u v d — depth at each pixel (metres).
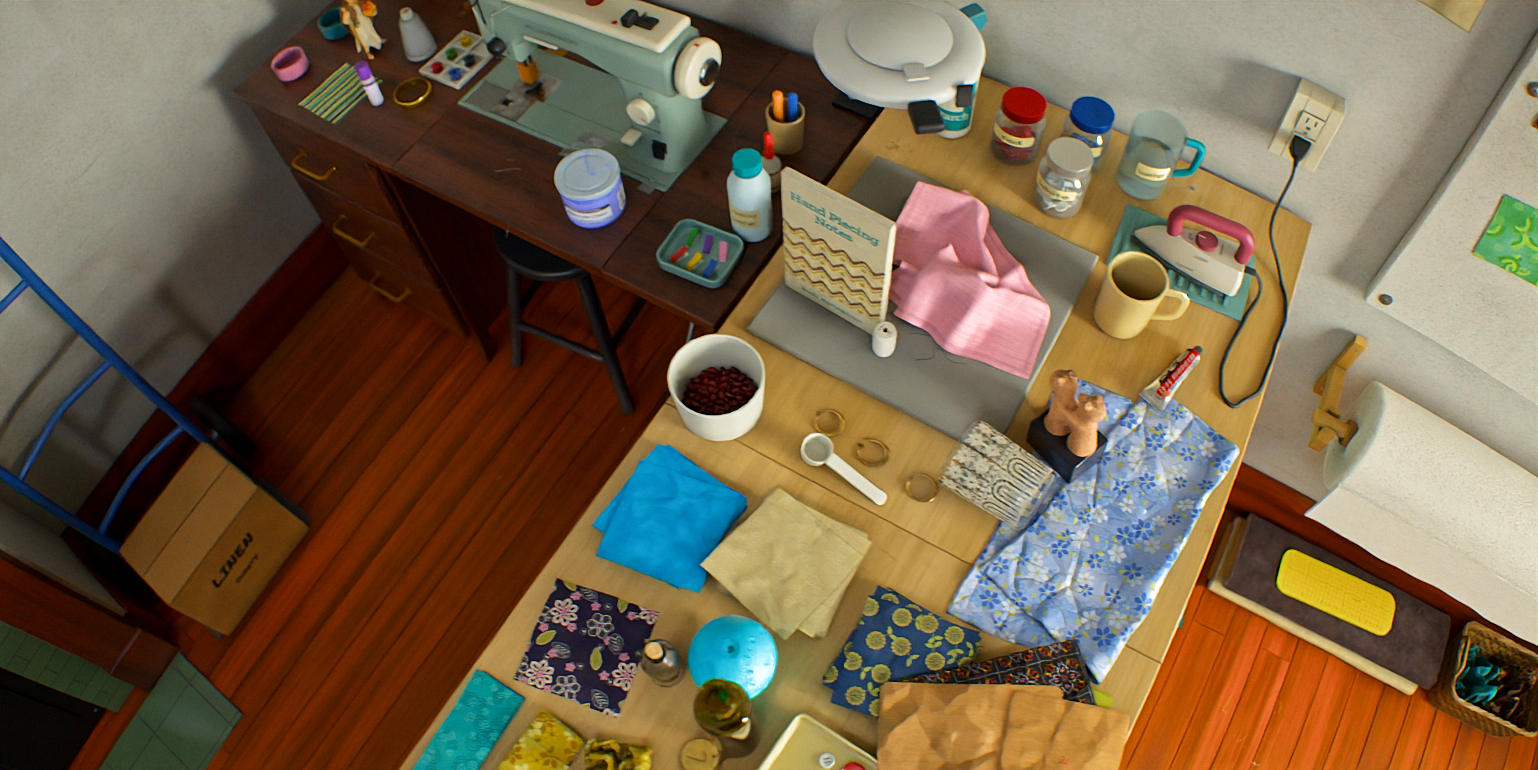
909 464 1.076
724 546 1.017
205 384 2.092
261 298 2.154
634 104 1.340
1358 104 1.027
